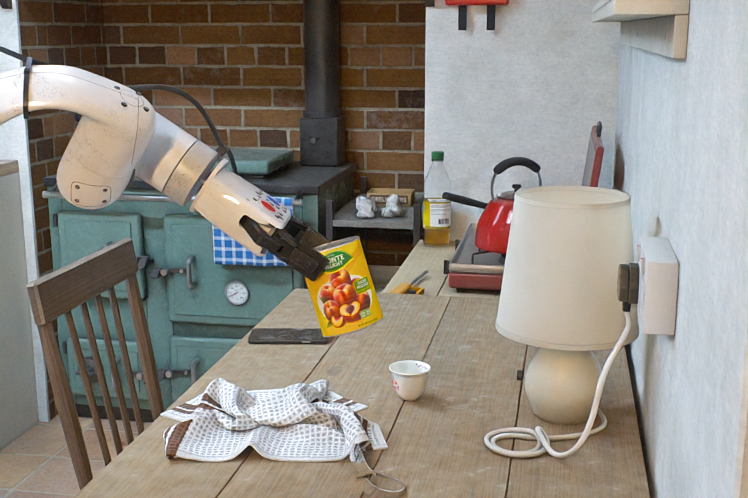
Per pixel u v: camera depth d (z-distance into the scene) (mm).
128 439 2051
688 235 1059
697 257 982
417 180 3580
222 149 1158
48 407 3397
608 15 1315
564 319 1360
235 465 1317
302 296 2148
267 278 3127
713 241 881
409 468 1307
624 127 2339
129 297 2147
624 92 2401
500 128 2887
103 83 1033
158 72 3682
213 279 3164
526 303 1386
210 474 1290
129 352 3280
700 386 924
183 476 1284
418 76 3499
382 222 3055
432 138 2932
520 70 2841
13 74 1000
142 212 3203
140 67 3692
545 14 2795
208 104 3671
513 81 2851
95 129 1027
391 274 3464
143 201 3194
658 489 1254
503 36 2830
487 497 1226
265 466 1314
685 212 1094
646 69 1738
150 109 1052
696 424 940
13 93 984
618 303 1372
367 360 1733
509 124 2880
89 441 3245
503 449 1348
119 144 1033
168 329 3275
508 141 2891
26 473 3010
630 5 1143
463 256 2524
